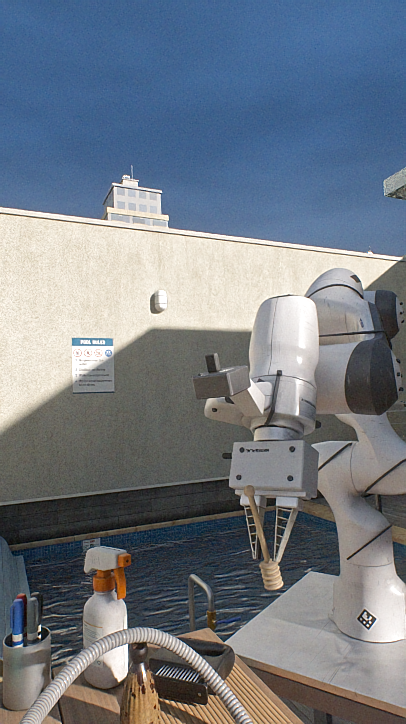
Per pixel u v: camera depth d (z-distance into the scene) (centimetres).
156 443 467.6
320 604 109.6
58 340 438.5
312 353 56.0
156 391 473.2
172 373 482.2
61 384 435.6
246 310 526.6
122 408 457.0
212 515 483.8
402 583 100.6
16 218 434.0
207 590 200.7
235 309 520.9
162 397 475.1
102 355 453.8
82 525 433.3
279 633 96.8
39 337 431.7
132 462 455.7
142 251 482.2
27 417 420.5
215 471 491.0
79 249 455.4
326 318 78.1
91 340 450.8
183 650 61.0
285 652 89.4
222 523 487.6
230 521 491.6
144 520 457.6
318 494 545.0
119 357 460.9
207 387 44.5
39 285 436.4
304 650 89.8
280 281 549.9
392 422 599.8
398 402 575.3
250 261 535.4
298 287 559.8
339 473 98.7
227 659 69.8
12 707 64.8
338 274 85.7
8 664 65.6
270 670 85.6
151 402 469.8
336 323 77.1
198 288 504.5
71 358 441.7
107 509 444.1
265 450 52.1
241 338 520.3
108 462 446.2
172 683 64.9
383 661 85.0
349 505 98.0
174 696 64.7
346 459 98.3
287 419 52.4
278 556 48.2
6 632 226.0
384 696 75.1
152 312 480.0
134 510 454.6
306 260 568.9
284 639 94.3
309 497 49.7
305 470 49.3
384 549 95.1
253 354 57.5
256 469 51.7
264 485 50.4
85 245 458.2
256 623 101.6
